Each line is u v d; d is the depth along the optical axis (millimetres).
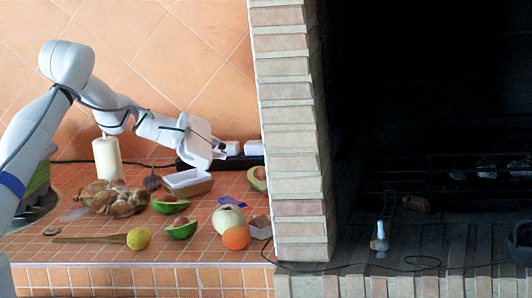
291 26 1864
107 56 2762
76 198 2459
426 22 2445
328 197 2009
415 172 2485
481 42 2429
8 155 1875
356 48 2380
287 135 1938
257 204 2370
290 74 1886
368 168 2575
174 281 2096
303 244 2012
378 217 2226
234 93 2705
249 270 2040
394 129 2562
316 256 2007
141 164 2778
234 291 2067
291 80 1902
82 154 2892
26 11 2777
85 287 2160
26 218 2474
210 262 2064
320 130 1954
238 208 2176
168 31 2691
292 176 1972
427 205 2209
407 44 2475
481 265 1916
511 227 2092
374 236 2056
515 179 2345
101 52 2763
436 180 2419
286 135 1939
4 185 1842
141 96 2779
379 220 2000
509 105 2466
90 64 2049
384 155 2564
